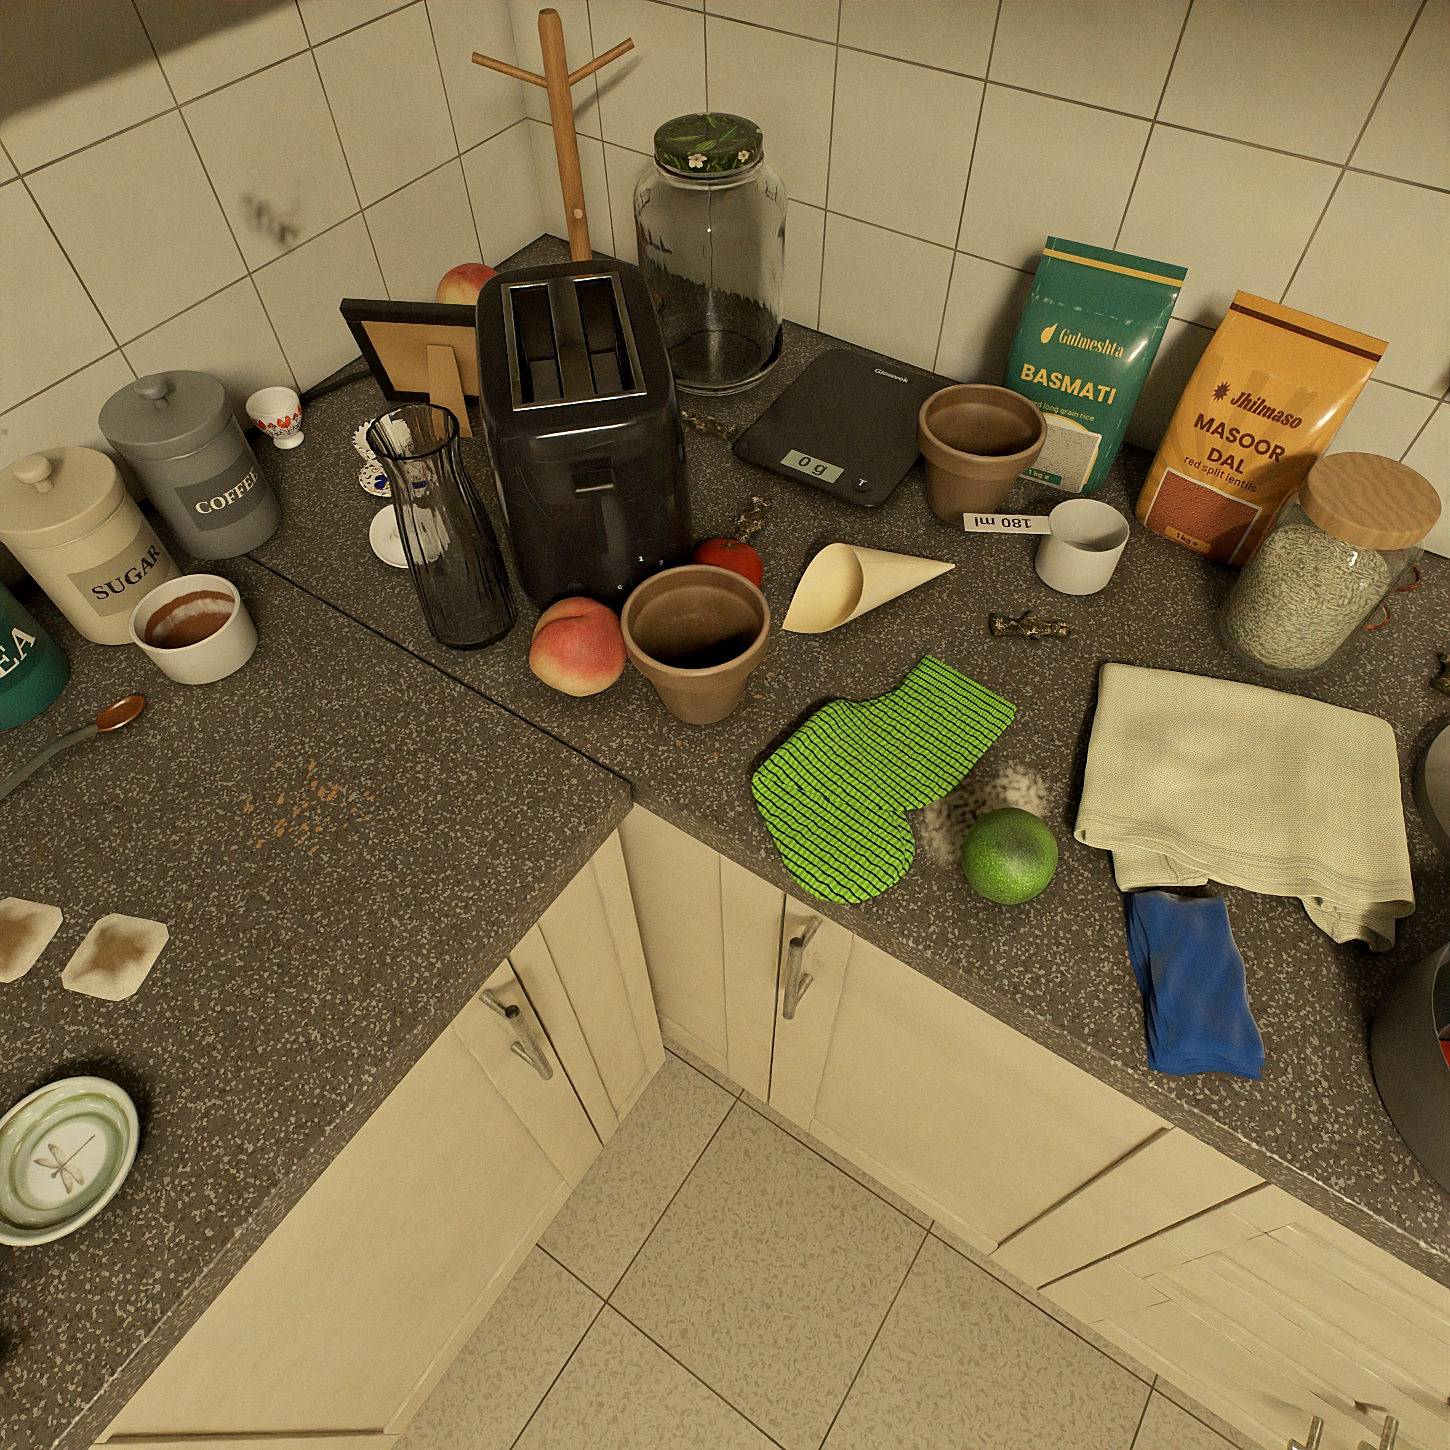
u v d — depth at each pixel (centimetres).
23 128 75.2
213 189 89.2
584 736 79.3
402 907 70.6
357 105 97.2
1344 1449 98.1
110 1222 58.6
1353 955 67.3
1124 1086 64.6
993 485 87.4
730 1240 138.6
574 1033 100.3
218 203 90.2
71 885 72.1
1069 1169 88.7
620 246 121.1
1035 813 74.4
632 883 104.2
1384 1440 82.7
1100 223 86.9
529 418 73.5
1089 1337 131.1
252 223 93.7
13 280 79.3
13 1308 56.1
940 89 86.9
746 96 97.9
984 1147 97.8
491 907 70.5
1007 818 65.3
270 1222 60.5
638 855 97.1
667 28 97.8
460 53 104.3
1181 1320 97.8
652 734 79.4
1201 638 84.5
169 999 66.8
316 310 103.8
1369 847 70.1
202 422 82.3
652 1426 126.1
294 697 82.2
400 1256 89.6
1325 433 77.6
